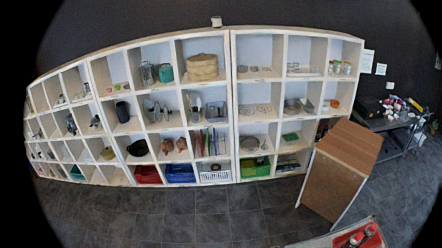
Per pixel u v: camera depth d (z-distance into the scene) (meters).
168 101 1.905
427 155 2.144
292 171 2.268
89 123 1.779
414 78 2.050
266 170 2.177
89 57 1.217
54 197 1.688
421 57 1.834
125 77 1.691
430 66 1.929
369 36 1.688
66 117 1.634
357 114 1.855
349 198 1.308
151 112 1.716
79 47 1.397
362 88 2.073
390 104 2.059
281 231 1.656
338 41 1.714
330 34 1.370
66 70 1.294
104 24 1.350
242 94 1.961
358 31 1.657
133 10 1.351
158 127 1.723
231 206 1.940
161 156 1.975
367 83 2.039
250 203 1.965
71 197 1.787
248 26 1.497
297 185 2.126
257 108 1.946
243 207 1.925
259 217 1.813
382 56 1.834
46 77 1.168
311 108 1.798
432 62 1.882
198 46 1.644
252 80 1.549
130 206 1.864
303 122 2.176
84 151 1.999
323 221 1.684
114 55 1.543
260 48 1.716
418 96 2.268
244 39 1.655
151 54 1.615
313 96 1.853
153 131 1.706
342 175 1.303
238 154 1.963
